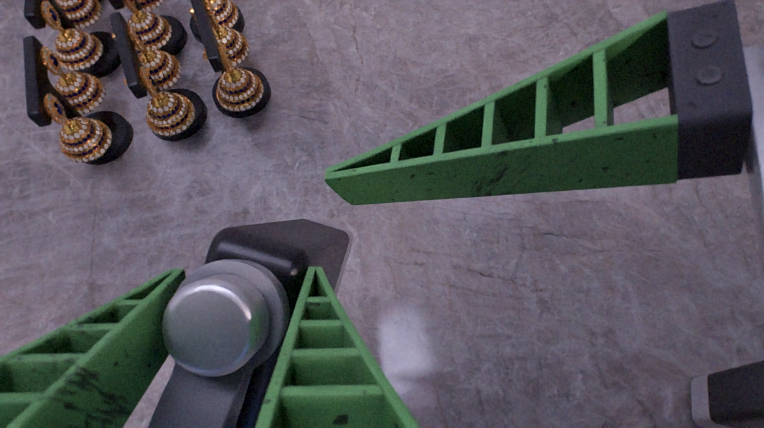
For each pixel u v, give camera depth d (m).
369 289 0.362
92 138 0.379
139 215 0.396
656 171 0.114
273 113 0.432
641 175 0.117
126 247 0.385
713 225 0.371
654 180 0.118
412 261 0.370
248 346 0.117
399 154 0.133
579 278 0.359
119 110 0.440
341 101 0.434
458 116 0.128
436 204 0.388
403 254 0.372
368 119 0.425
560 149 0.112
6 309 0.369
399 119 0.423
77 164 0.419
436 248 0.373
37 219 0.399
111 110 0.441
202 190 0.403
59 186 0.411
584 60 0.117
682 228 0.371
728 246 0.364
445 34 0.460
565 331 0.344
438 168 0.127
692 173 0.113
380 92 0.436
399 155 0.133
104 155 0.411
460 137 0.134
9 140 0.432
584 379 0.330
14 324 0.364
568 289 0.356
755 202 0.097
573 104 0.129
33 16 0.376
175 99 0.385
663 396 0.324
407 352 0.343
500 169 0.123
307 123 0.426
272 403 0.081
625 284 0.355
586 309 0.349
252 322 0.117
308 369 0.097
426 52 0.452
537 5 0.469
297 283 0.140
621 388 0.327
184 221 0.392
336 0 0.484
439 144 0.127
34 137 0.432
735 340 0.336
